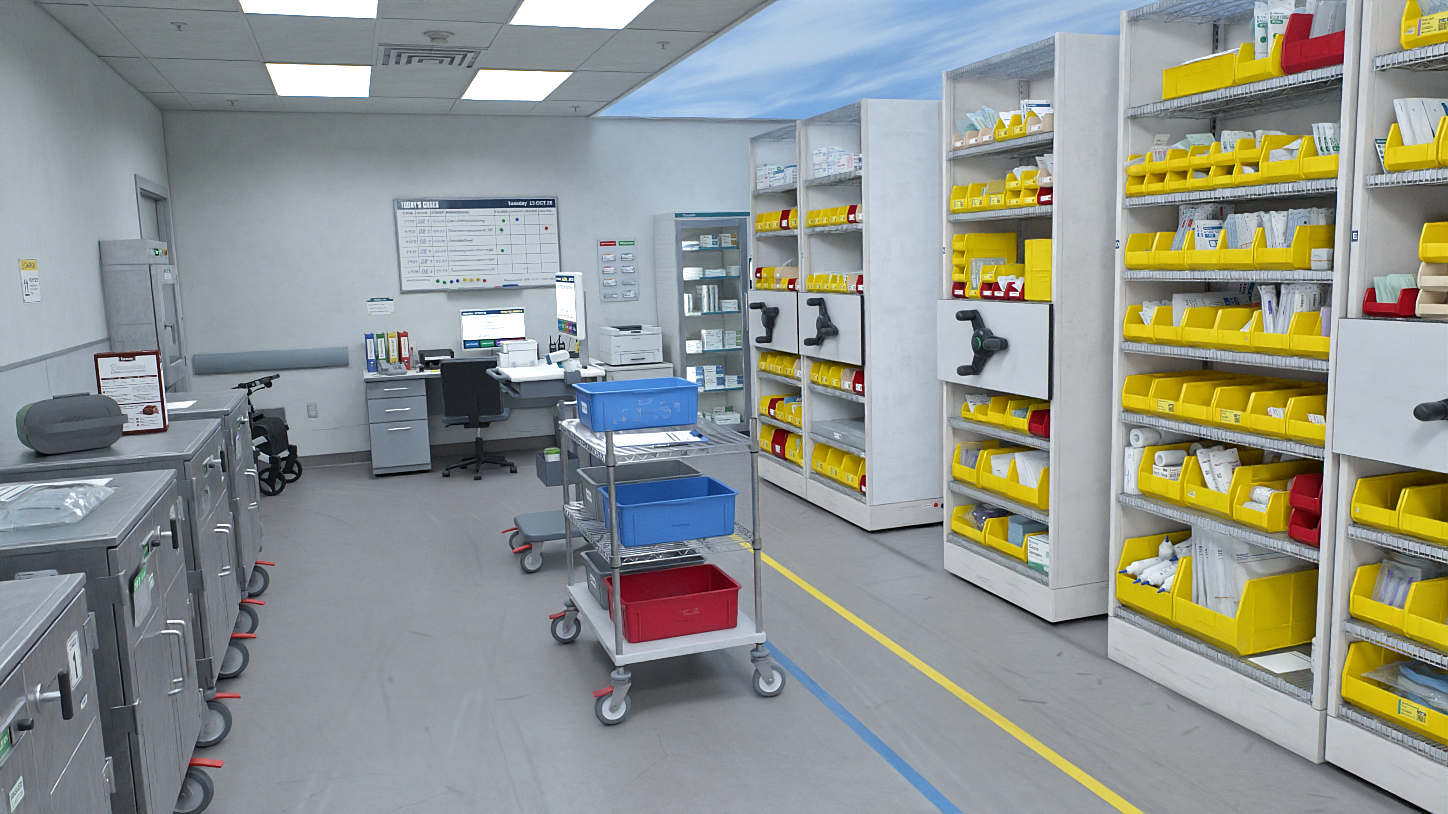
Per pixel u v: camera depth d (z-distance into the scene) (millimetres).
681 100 7990
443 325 8482
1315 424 3026
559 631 4262
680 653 3543
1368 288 2843
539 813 2953
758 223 7007
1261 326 3215
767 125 9204
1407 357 2691
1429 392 2643
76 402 3288
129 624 2271
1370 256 2867
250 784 3174
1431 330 2626
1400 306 2755
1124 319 3741
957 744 3286
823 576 5054
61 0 4565
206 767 3293
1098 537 4281
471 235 8457
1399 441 2730
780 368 6821
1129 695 3605
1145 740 3273
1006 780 3053
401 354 8094
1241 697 3340
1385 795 2905
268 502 7083
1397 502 2983
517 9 4939
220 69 6206
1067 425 4162
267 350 8063
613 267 8884
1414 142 2723
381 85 6916
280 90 6948
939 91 7952
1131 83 3641
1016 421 4438
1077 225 4065
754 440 3548
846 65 6740
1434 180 2914
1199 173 3396
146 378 3628
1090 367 4166
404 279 8324
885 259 5593
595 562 4210
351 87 6921
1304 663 3304
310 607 4834
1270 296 3204
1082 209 4064
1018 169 4327
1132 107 3669
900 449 5764
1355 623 2957
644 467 4233
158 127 7465
